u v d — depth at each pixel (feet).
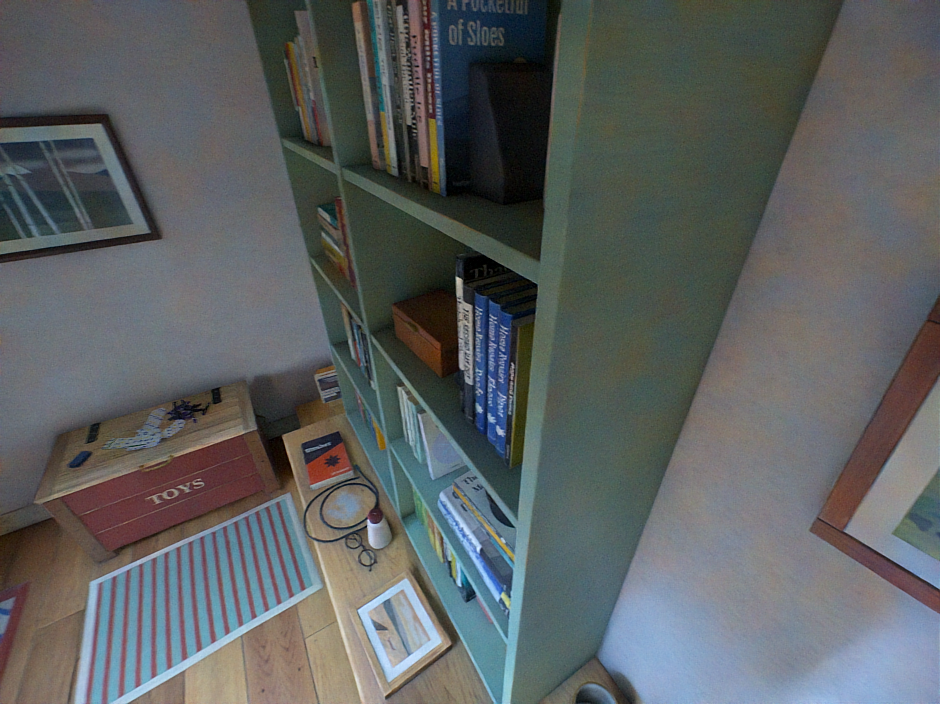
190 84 5.286
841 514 1.168
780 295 1.213
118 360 6.337
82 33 4.632
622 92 0.727
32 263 5.322
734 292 1.326
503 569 2.099
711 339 1.396
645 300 1.077
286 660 5.121
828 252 1.084
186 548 6.369
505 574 2.076
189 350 6.795
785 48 0.891
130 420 6.546
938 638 1.128
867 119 0.948
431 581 3.316
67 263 5.498
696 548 1.790
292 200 6.524
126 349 6.322
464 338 1.677
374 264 2.413
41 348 5.785
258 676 4.987
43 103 4.730
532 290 1.519
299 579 5.939
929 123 0.871
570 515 1.491
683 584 1.927
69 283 5.606
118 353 6.293
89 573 6.083
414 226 2.428
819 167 1.048
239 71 5.469
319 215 3.522
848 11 0.923
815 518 1.317
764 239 1.206
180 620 5.506
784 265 1.181
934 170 0.884
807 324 1.176
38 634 5.410
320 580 5.938
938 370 0.908
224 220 6.182
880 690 1.303
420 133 1.484
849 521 1.159
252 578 5.965
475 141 1.383
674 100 0.799
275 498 7.120
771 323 1.258
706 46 0.775
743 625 1.695
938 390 0.927
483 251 1.130
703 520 1.711
